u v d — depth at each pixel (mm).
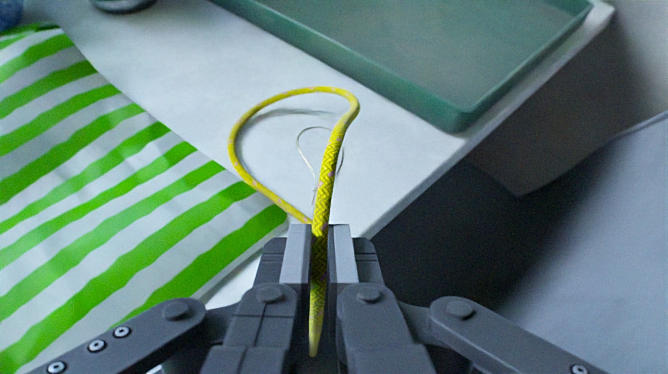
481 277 426
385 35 309
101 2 296
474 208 526
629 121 493
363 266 105
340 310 85
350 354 67
